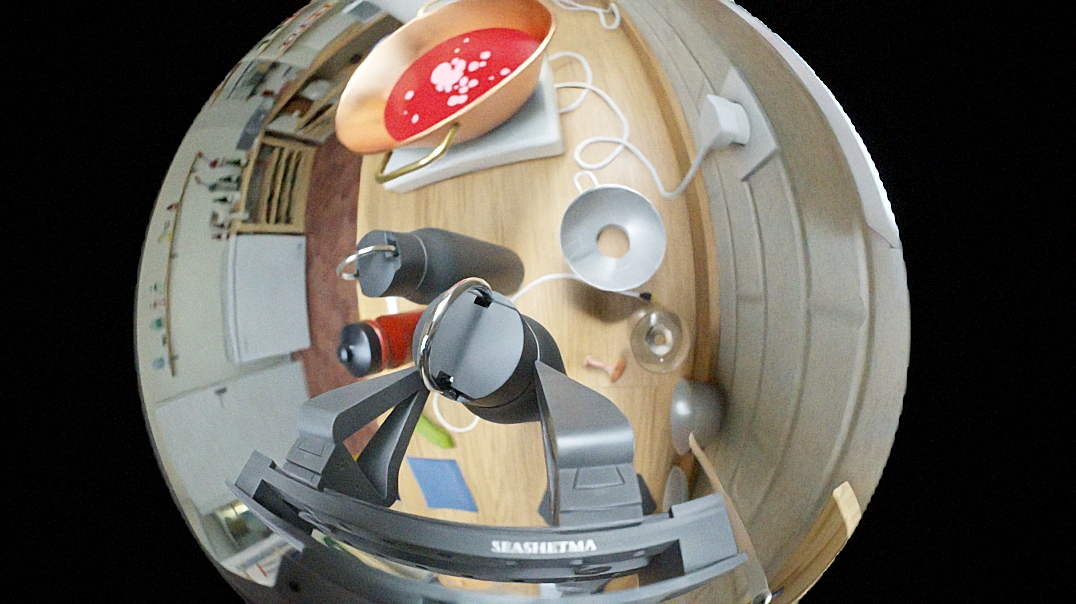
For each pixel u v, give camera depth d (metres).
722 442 0.245
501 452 0.476
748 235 0.182
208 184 0.853
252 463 0.055
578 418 0.073
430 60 0.284
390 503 0.095
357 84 0.262
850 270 0.053
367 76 0.265
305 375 2.129
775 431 0.134
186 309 0.904
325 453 0.066
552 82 0.322
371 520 0.051
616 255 0.376
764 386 0.164
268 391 1.730
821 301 0.086
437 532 0.051
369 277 0.188
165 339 0.569
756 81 0.068
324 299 1.864
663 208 0.344
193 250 0.906
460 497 0.517
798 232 0.101
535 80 0.251
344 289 1.763
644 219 0.317
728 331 0.257
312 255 1.878
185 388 0.830
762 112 0.083
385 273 0.182
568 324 0.411
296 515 0.061
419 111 0.302
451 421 0.499
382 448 0.104
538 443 0.451
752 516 0.127
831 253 0.069
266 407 1.680
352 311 1.757
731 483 0.192
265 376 1.714
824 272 0.080
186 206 0.628
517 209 0.410
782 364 0.137
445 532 0.051
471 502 0.509
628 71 0.308
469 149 0.350
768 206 0.133
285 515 0.055
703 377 0.310
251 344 1.360
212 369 1.222
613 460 0.064
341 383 1.916
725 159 0.185
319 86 1.039
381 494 0.093
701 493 0.275
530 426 0.451
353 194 1.649
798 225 0.099
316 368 2.030
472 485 0.510
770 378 0.155
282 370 1.917
